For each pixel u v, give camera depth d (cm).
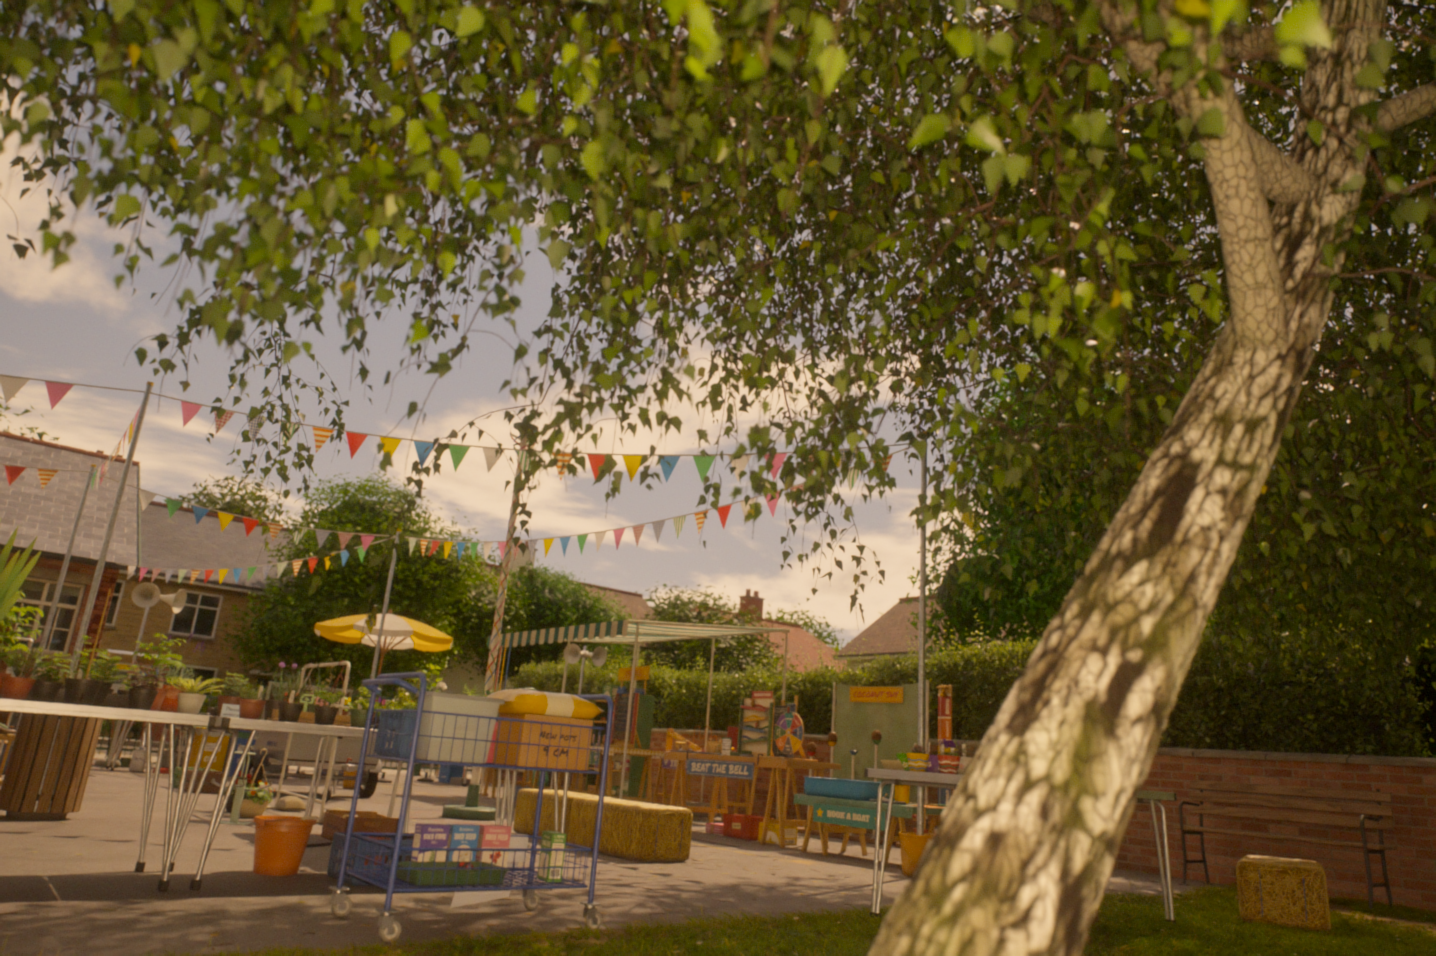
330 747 982.1
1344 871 732.5
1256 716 863.9
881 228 371.3
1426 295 208.8
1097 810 162.8
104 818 633.0
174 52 129.9
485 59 388.2
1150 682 175.7
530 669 1927.5
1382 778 728.0
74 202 237.2
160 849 504.2
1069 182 162.5
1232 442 209.4
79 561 1450.9
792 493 304.8
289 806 792.1
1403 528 445.7
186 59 131.1
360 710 447.6
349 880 436.6
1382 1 284.5
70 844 496.5
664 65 214.7
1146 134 184.5
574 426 287.2
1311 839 704.9
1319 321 237.1
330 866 457.2
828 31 115.4
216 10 130.5
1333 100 272.2
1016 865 156.8
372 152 233.6
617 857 639.7
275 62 159.3
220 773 931.4
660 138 189.1
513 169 181.4
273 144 160.7
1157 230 584.4
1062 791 164.3
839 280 295.0
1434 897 686.4
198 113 189.3
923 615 723.2
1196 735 883.4
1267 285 224.1
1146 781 865.8
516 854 404.5
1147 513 202.0
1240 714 874.8
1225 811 786.2
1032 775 166.1
